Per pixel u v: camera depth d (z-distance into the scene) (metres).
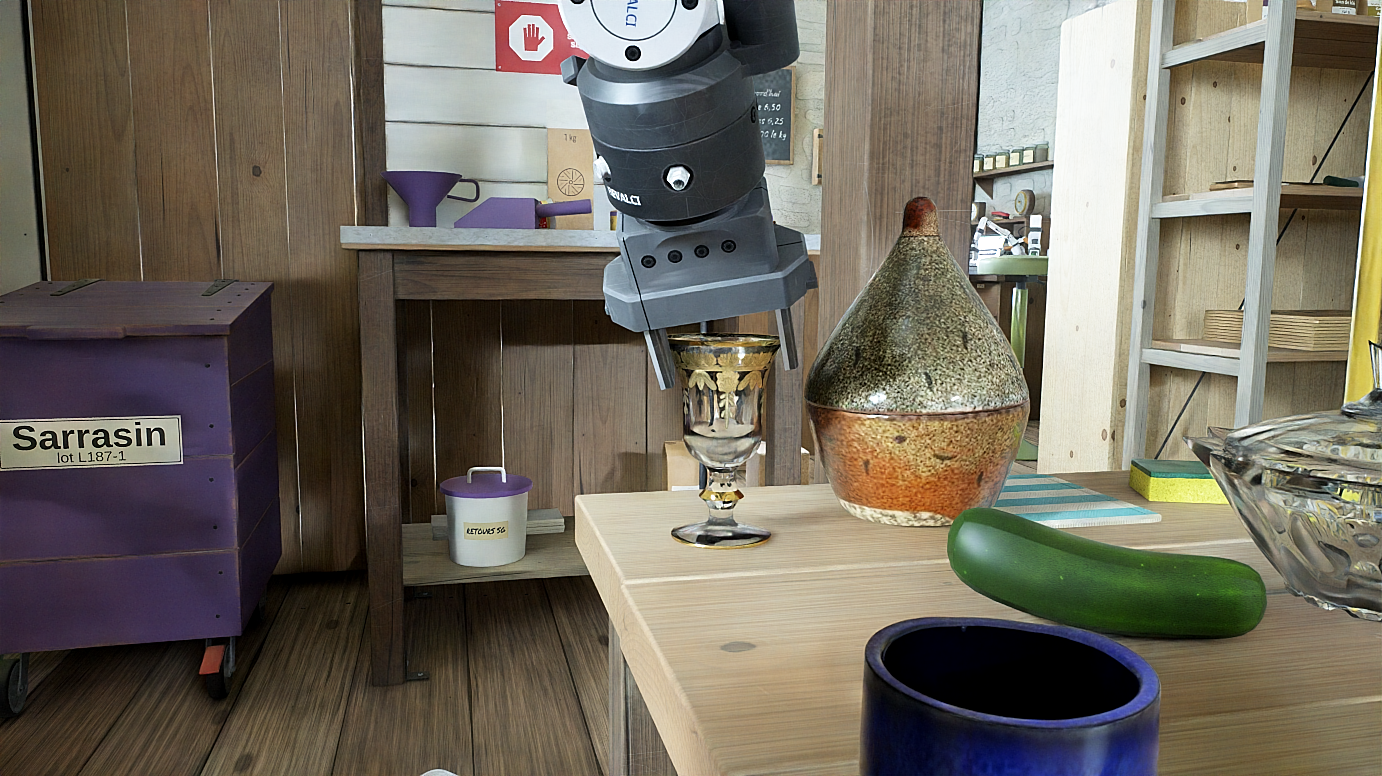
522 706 1.823
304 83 2.308
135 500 1.723
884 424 0.662
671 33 0.432
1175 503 0.773
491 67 2.331
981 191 6.503
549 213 1.920
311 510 2.432
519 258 1.873
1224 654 0.473
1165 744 0.382
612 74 0.483
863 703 0.290
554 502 2.574
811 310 4.160
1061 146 3.140
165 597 1.755
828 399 0.690
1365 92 3.007
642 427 2.604
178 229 2.284
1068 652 0.311
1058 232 3.165
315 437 2.413
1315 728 0.397
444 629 2.200
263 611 2.251
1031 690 0.320
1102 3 5.290
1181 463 0.810
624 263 0.561
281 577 2.550
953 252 0.842
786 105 6.194
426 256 1.833
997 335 0.688
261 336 2.081
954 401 0.653
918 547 0.645
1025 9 5.980
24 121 2.639
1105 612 0.481
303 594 2.420
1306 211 3.011
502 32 2.324
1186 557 0.485
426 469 2.486
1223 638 0.479
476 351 2.478
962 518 0.517
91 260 2.250
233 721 1.753
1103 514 0.725
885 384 0.663
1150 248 2.779
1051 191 5.765
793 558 0.618
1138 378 2.823
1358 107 3.008
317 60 2.309
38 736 1.691
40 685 1.895
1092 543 0.497
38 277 2.693
